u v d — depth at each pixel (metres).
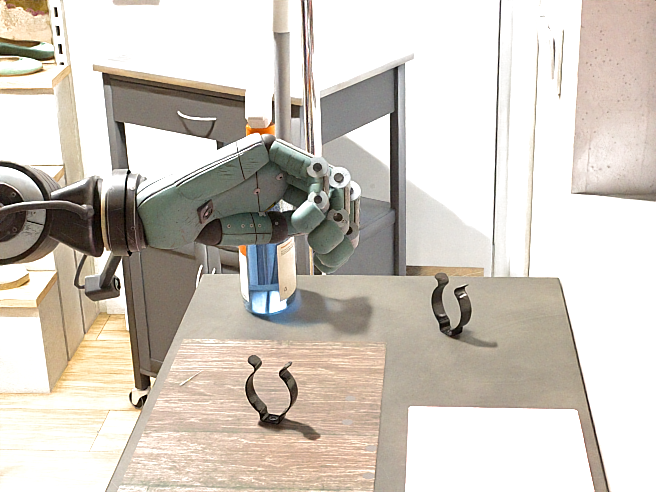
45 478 2.686
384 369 1.265
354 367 1.269
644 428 0.899
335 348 1.311
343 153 3.052
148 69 2.539
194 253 2.637
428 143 3.008
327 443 1.131
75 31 3.157
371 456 1.107
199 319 1.391
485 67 2.910
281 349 1.313
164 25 2.984
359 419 1.170
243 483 1.072
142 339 2.846
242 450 1.124
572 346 1.301
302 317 1.388
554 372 1.248
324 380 1.245
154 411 1.196
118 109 2.620
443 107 2.966
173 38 2.994
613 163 1.358
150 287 2.771
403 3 2.877
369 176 3.066
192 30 2.979
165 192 0.855
